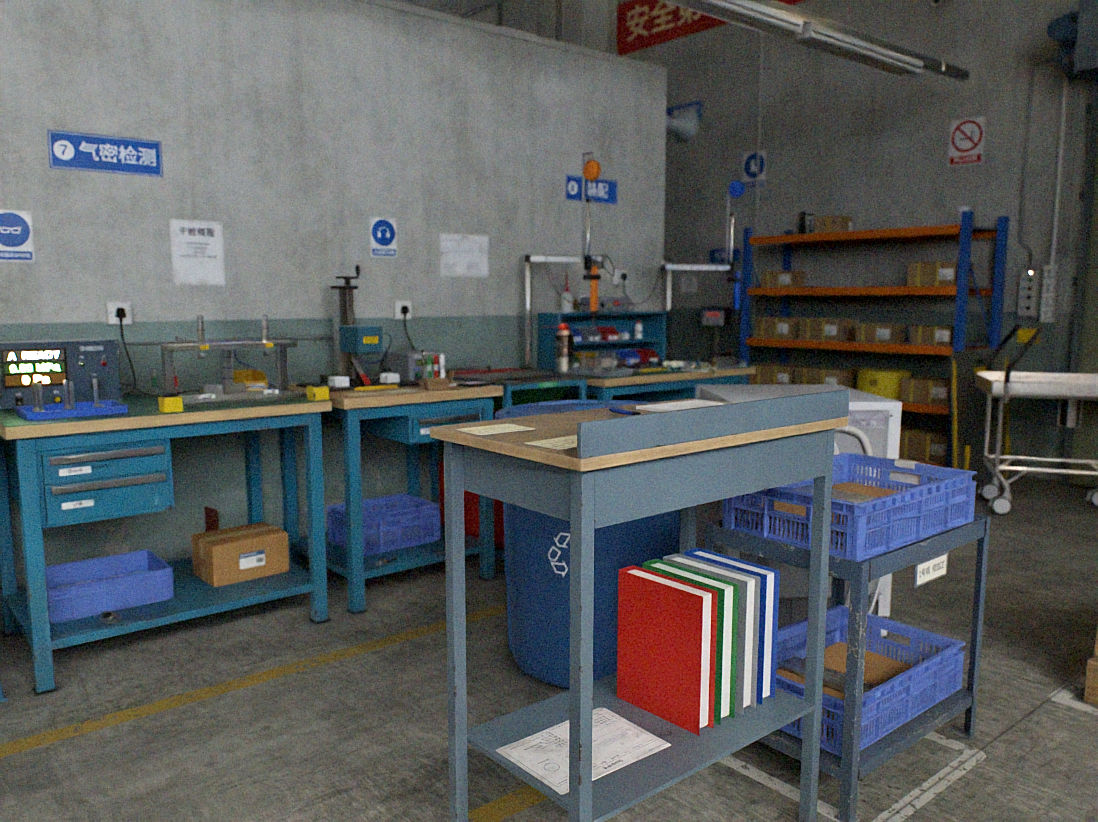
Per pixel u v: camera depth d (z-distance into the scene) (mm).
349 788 2206
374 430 3740
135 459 2848
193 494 3634
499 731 1870
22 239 3140
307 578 3358
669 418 1539
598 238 4954
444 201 4272
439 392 3533
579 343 4669
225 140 3568
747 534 2213
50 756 2355
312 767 2304
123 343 3352
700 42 7929
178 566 3504
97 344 3063
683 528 2259
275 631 3243
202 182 3527
